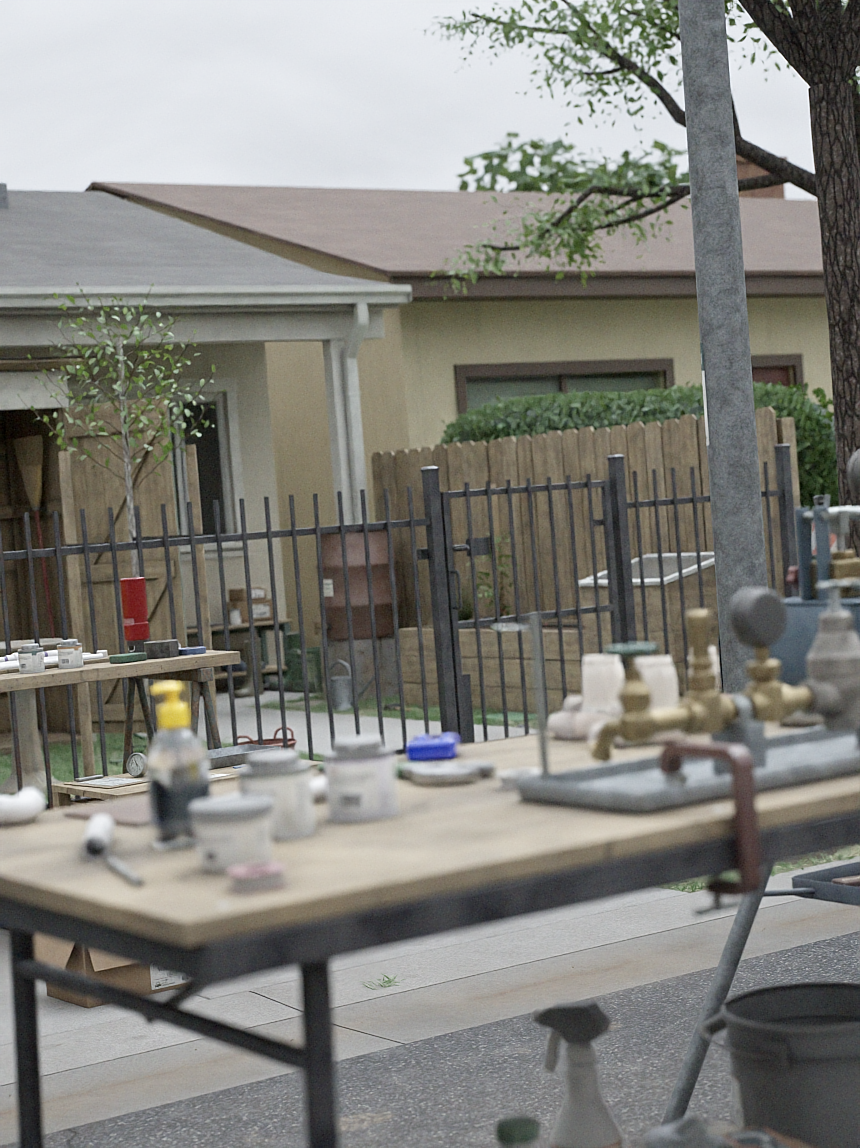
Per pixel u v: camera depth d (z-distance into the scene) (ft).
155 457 29.756
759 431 34.888
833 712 7.753
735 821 6.721
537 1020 8.753
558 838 6.543
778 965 16.890
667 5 42.461
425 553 30.601
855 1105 8.605
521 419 42.329
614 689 9.023
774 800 6.982
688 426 36.302
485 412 43.138
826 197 24.783
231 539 28.620
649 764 7.750
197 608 28.254
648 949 17.884
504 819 7.012
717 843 6.707
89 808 7.968
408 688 40.390
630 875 6.504
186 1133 13.499
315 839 6.892
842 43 24.645
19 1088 7.811
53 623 38.582
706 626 7.432
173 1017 6.772
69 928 6.387
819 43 24.567
